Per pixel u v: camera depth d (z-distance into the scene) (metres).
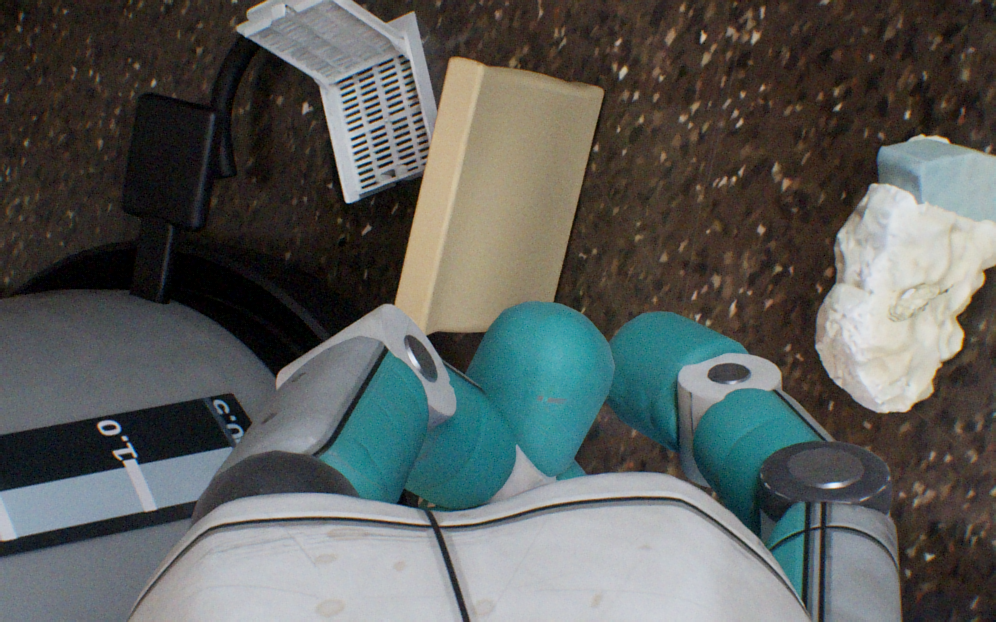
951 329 0.322
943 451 0.335
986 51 0.329
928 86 0.335
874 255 0.309
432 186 0.337
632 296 0.372
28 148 0.475
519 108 0.348
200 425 0.355
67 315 0.372
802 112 0.349
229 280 0.409
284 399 0.197
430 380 0.220
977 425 0.331
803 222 0.350
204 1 0.438
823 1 0.346
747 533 0.162
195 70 0.440
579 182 0.376
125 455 0.336
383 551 0.155
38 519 0.313
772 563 0.162
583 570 0.151
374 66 0.407
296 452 0.178
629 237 0.372
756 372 0.258
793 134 0.351
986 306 0.330
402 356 0.216
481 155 0.341
